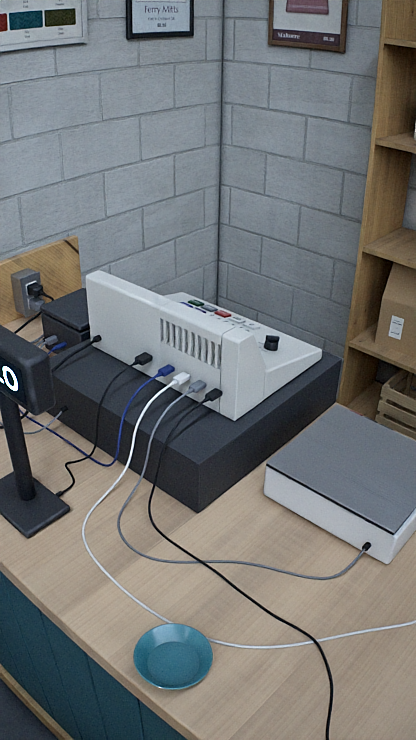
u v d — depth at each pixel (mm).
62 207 2288
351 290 2675
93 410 1058
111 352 1155
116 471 1056
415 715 670
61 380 1094
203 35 2432
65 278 1585
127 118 2340
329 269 2708
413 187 2259
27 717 1536
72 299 1355
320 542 921
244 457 1013
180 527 949
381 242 2194
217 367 970
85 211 2381
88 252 2482
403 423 2502
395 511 859
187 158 2685
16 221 2156
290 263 2845
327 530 928
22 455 918
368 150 2318
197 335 970
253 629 791
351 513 878
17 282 1435
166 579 863
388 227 2264
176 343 1012
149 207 2637
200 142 2704
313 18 2182
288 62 2369
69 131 2160
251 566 884
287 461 953
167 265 2879
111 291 1075
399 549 881
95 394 1058
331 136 2403
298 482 922
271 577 866
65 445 1112
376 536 859
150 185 2587
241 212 2912
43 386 768
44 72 1967
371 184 2027
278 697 703
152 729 839
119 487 1023
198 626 796
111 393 1061
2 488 990
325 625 793
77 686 1013
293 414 1091
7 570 876
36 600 840
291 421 1096
